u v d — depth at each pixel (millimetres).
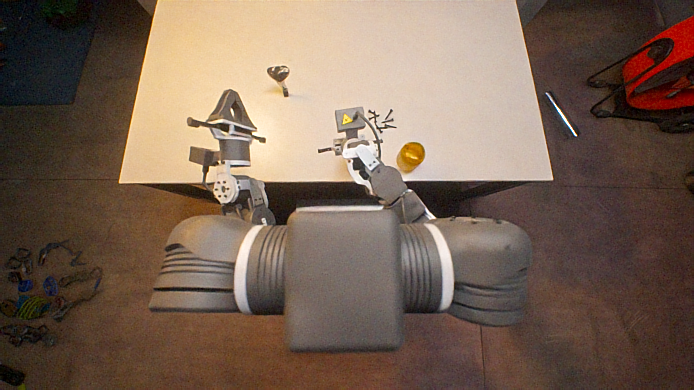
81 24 1729
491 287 199
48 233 1410
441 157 704
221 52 783
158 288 203
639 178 1473
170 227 1416
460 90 751
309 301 173
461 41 790
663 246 1385
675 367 1250
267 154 708
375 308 172
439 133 720
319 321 170
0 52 1684
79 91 1612
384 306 172
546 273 1356
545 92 1600
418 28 801
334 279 176
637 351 1268
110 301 1331
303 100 744
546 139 1528
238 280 198
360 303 173
